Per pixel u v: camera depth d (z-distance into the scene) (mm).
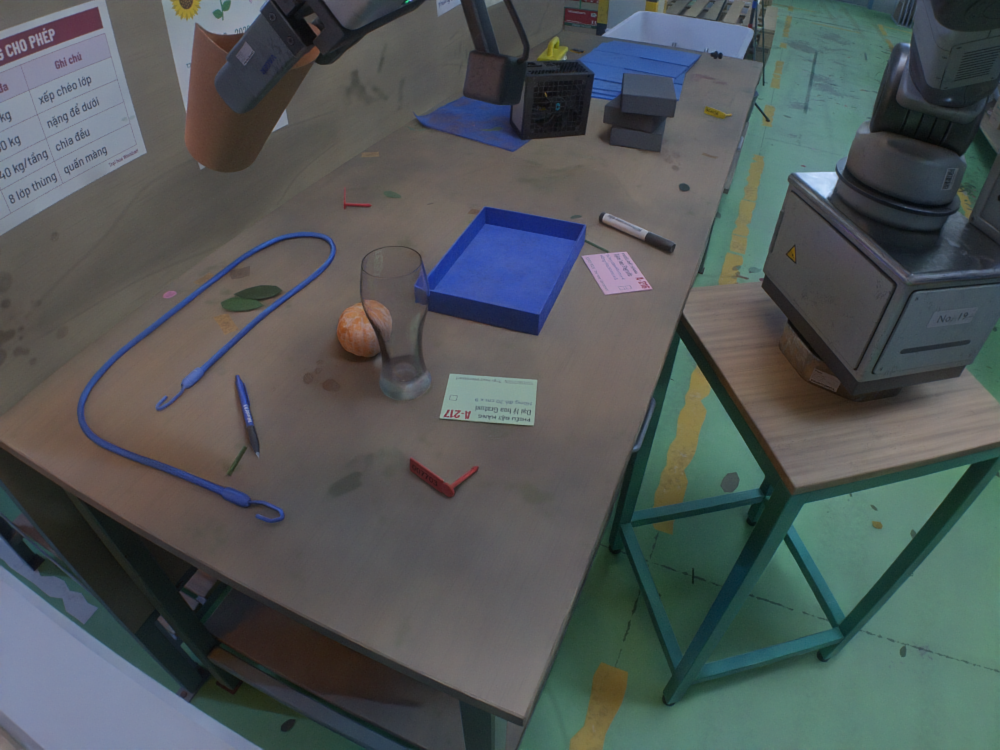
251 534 571
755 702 1214
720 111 1449
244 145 409
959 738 1124
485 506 605
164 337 788
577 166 1204
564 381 741
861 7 8254
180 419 679
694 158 1258
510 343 791
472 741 668
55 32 598
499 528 586
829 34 6302
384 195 1095
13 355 674
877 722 1166
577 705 1215
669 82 1273
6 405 680
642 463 1254
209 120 382
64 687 124
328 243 968
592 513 601
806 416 790
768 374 850
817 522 1557
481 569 553
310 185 1126
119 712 121
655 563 1469
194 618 1031
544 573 551
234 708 1177
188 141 416
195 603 1206
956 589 1396
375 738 997
